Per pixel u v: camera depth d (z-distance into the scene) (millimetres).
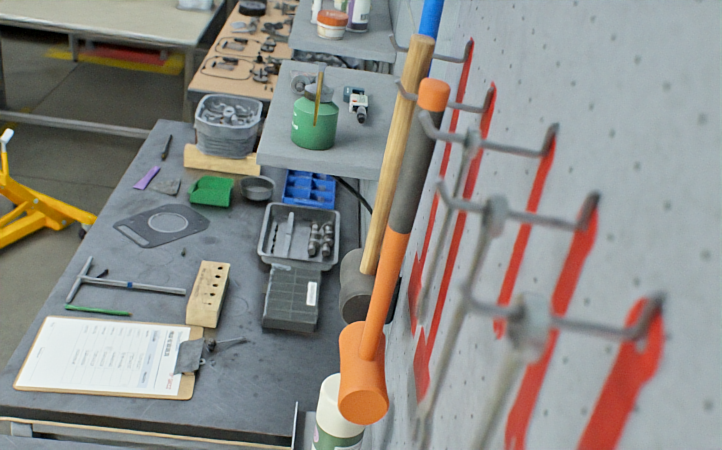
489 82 652
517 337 311
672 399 281
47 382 1414
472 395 573
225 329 1634
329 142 1189
